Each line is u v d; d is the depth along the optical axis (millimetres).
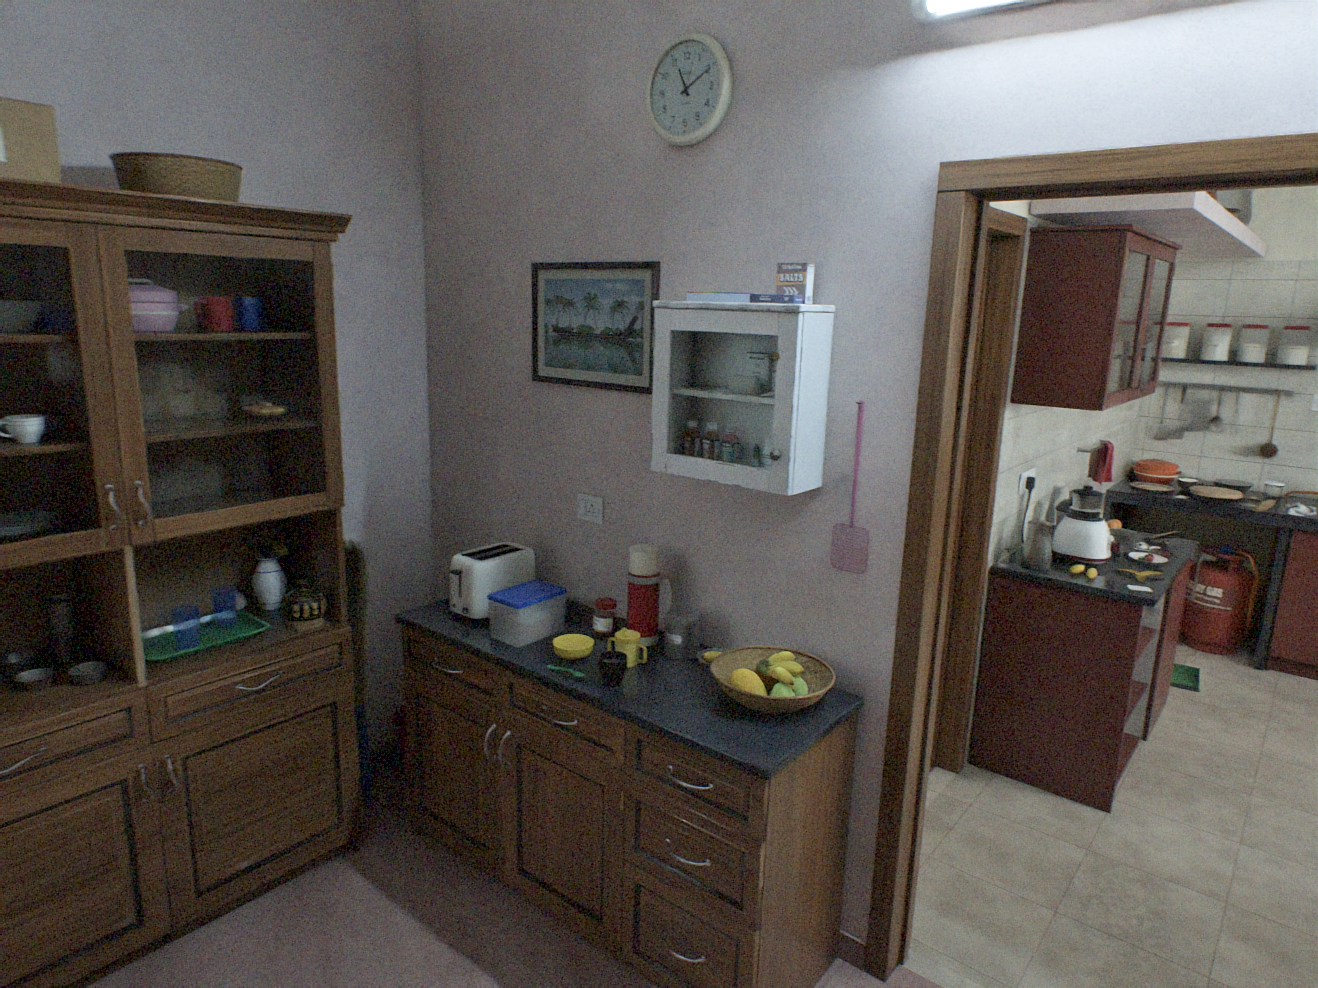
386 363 3050
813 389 2094
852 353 2099
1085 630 3076
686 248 2365
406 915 2506
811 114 2073
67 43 2182
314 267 2339
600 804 2240
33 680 2153
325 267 2363
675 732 2003
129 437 2046
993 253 2974
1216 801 3217
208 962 2310
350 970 2296
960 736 3321
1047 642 3167
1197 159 1592
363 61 2806
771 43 2111
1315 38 1469
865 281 2050
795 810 2019
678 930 2119
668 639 2408
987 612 3293
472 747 2559
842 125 2028
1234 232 3503
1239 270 4702
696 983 2114
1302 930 2548
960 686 3290
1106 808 3123
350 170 2830
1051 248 2957
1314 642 4269
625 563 2693
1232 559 4521
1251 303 4691
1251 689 4200
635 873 2186
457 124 2880
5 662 2209
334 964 2315
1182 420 4980
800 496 2254
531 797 2414
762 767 1858
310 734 2558
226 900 2430
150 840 2236
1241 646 4750
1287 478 4707
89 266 1927
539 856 2432
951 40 1844
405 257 3043
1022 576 3174
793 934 2125
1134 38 1634
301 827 2584
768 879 1964
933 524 2036
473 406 3051
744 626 2435
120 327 1995
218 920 2465
